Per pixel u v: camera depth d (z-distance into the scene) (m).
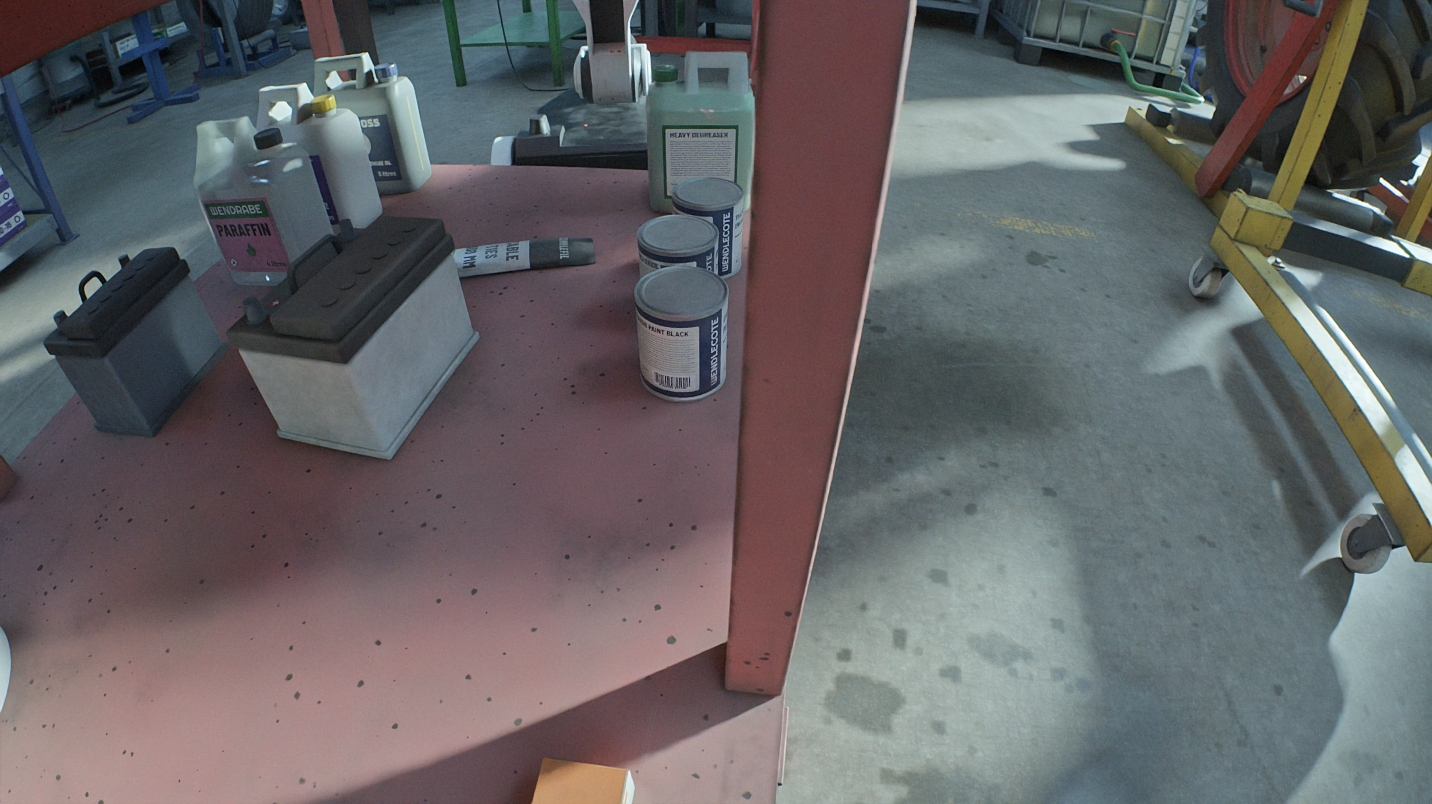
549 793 0.415
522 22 2.764
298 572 0.587
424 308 0.742
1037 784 0.628
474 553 0.618
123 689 0.466
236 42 2.991
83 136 2.642
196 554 0.591
